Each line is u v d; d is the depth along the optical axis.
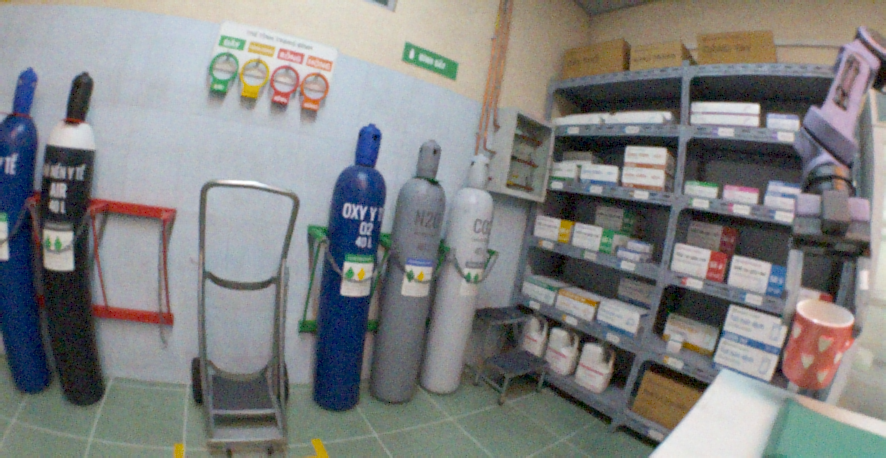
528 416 1.620
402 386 1.566
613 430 1.476
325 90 1.422
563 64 2.255
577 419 1.612
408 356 1.558
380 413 1.468
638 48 1.666
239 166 1.278
